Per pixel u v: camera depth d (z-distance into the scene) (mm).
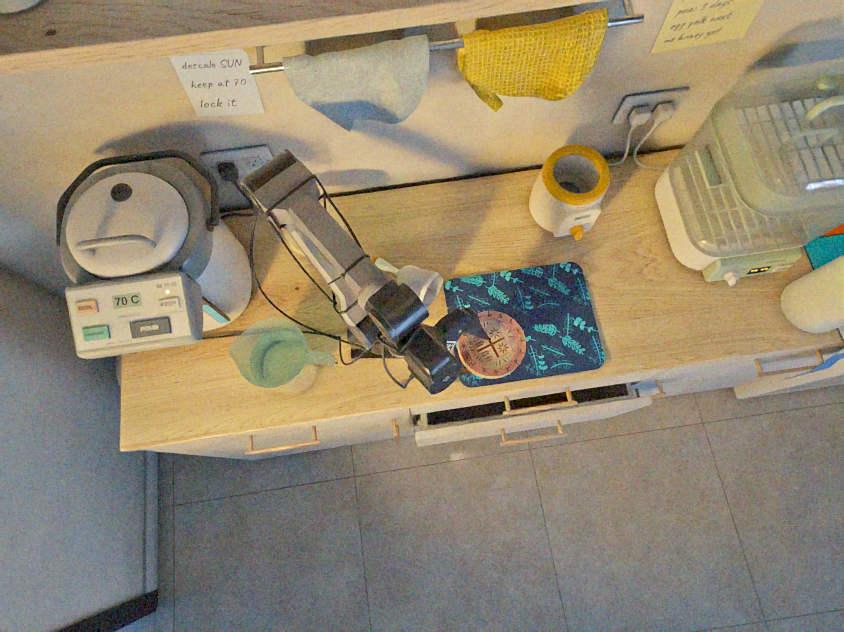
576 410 1170
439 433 1159
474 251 1084
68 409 1389
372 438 1605
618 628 1636
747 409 1824
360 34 749
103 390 1556
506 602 1659
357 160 1033
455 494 1753
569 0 501
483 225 1100
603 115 1015
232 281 941
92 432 1476
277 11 481
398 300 647
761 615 1644
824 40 913
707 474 1764
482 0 486
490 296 1050
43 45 472
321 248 687
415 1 483
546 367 1007
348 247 683
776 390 1607
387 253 1084
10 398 1199
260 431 1045
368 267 674
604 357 1012
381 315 643
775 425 1808
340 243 684
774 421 1811
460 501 1746
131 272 769
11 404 1199
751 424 1809
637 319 1038
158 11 483
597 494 1748
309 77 723
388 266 1049
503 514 1733
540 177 1007
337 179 1086
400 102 759
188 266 794
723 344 1022
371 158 1034
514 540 1710
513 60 747
